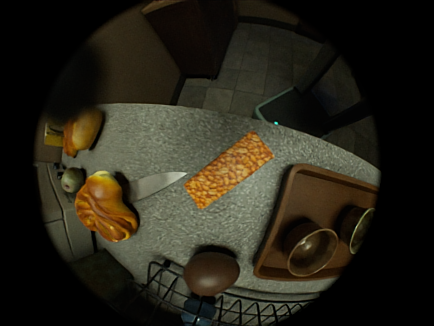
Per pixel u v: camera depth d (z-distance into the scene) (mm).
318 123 610
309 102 625
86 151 242
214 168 136
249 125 142
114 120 209
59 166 265
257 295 124
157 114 178
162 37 593
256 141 125
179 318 159
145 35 491
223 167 134
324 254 75
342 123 420
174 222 163
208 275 96
